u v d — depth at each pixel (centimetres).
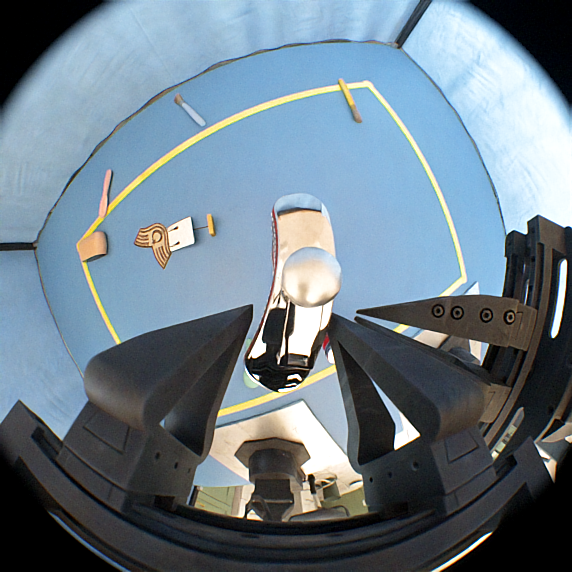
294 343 7.3
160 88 22.3
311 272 7.0
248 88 25.5
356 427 5.1
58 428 15.0
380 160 29.2
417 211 30.9
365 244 31.4
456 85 19.1
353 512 107.7
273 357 7.8
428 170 29.6
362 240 31.3
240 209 29.7
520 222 25.4
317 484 136.9
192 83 24.1
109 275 29.8
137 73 14.7
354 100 26.8
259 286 31.6
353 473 137.8
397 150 28.8
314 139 28.2
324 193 29.9
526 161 14.8
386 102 26.8
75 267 28.7
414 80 25.0
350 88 26.1
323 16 13.7
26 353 15.8
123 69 11.6
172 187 28.3
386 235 31.3
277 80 25.4
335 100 26.8
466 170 29.6
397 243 31.6
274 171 28.9
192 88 24.5
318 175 29.3
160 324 31.8
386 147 28.7
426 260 32.4
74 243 27.8
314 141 28.3
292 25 16.4
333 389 35.4
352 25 16.5
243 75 24.7
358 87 26.1
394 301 33.2
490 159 25.9
